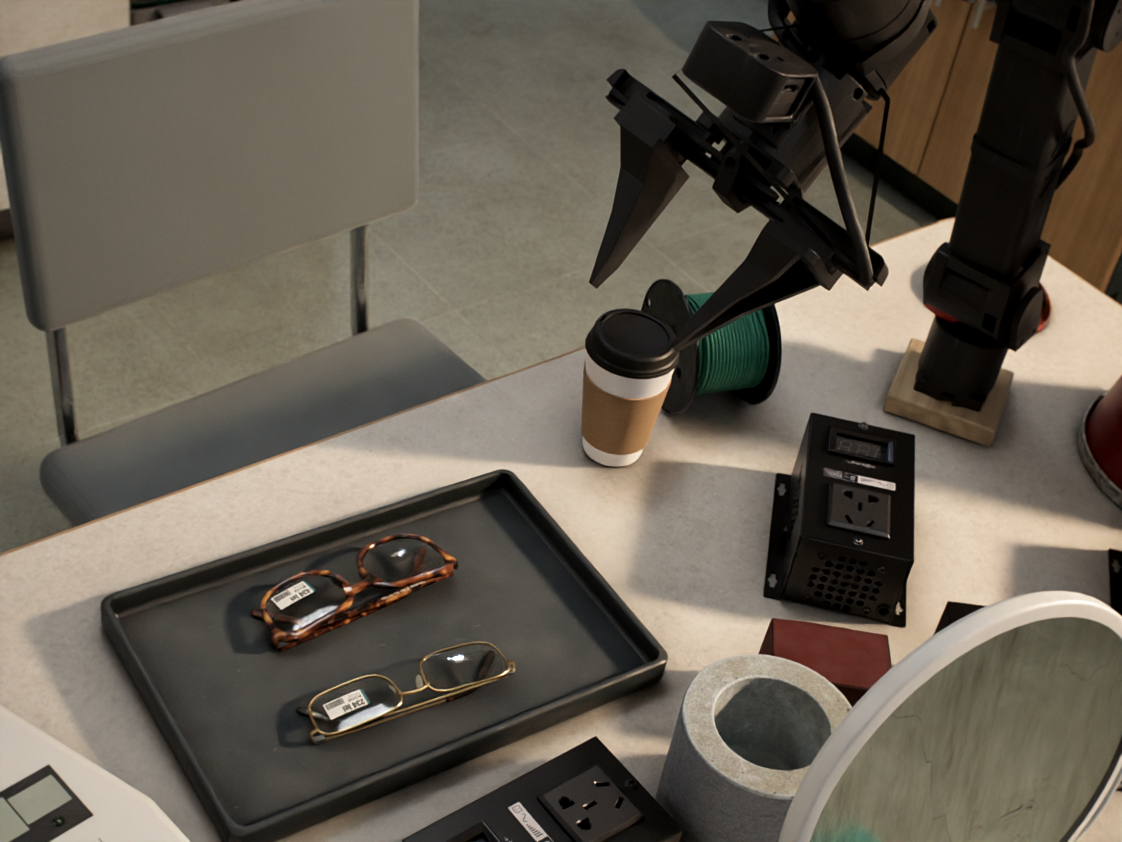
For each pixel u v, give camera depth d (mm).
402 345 1739
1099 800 805
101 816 874
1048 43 1055
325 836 950
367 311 1779
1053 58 1050
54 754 900
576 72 3217
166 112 1438
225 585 1076
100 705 999
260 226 1563
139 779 963
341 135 1577
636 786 927
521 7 3393
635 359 1149
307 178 1574
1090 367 1400
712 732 928
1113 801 1046
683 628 1110
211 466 1563
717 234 2850
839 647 1044
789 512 1197
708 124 816
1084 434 1307
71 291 1457
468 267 2680
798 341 1373
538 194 2871
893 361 1369
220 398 1638
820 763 685
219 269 1555
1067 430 1330
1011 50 1067
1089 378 1387
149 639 1034
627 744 1029
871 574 1119
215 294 2539
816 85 795
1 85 1334
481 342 2536
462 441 1223
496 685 1042
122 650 1012
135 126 1424
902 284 1457
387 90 1590
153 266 1502
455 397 1260
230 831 920
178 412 1615
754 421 1286
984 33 2695
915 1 783
